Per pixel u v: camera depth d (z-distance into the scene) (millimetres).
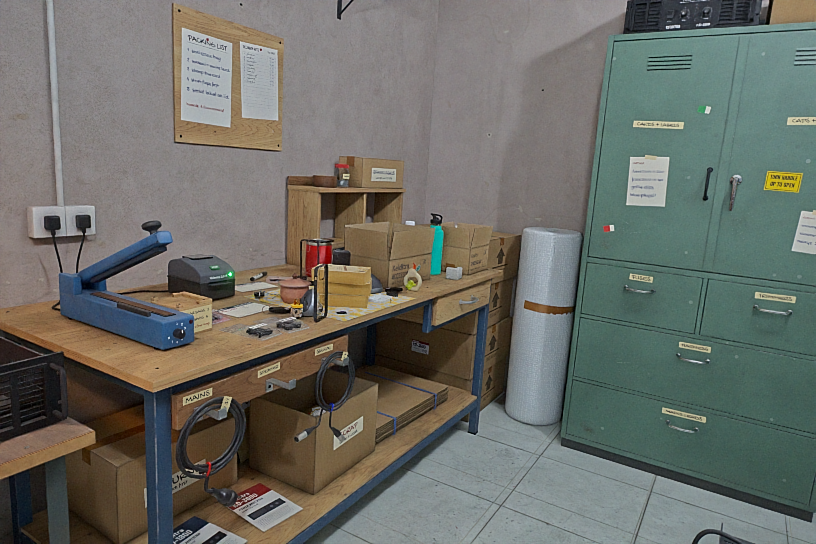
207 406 1220
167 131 1937
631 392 2559
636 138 2413
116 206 1820
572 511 2239
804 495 2252
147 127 1872
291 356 1512
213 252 2183
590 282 2593
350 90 2754
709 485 2446
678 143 2331
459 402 2717
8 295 1587
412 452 2265
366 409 2097
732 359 2326
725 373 2347
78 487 1670
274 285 2061
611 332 2572
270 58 2270
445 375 3005
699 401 2413
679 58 2289
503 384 3408
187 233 2068
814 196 2114
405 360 3121
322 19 2512
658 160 2378
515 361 3002
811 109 2086
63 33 1609
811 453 2222
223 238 2215
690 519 2235
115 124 1777
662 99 2342
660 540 2091
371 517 2119
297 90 2443
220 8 2047
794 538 2155
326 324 1611
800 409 2223
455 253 2539
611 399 2610
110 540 1600
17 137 1548
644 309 2484
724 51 2206
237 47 2124
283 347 1446
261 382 1428
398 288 2071
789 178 2147
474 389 2808
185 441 1179
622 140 2444
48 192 1637
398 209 2970
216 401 1239
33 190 1602
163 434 1217
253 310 1701
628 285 2507
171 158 1966
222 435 1833
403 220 3362
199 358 1276
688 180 2329
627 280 2506
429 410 2593
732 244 2274
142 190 1890
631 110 2410
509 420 3035
